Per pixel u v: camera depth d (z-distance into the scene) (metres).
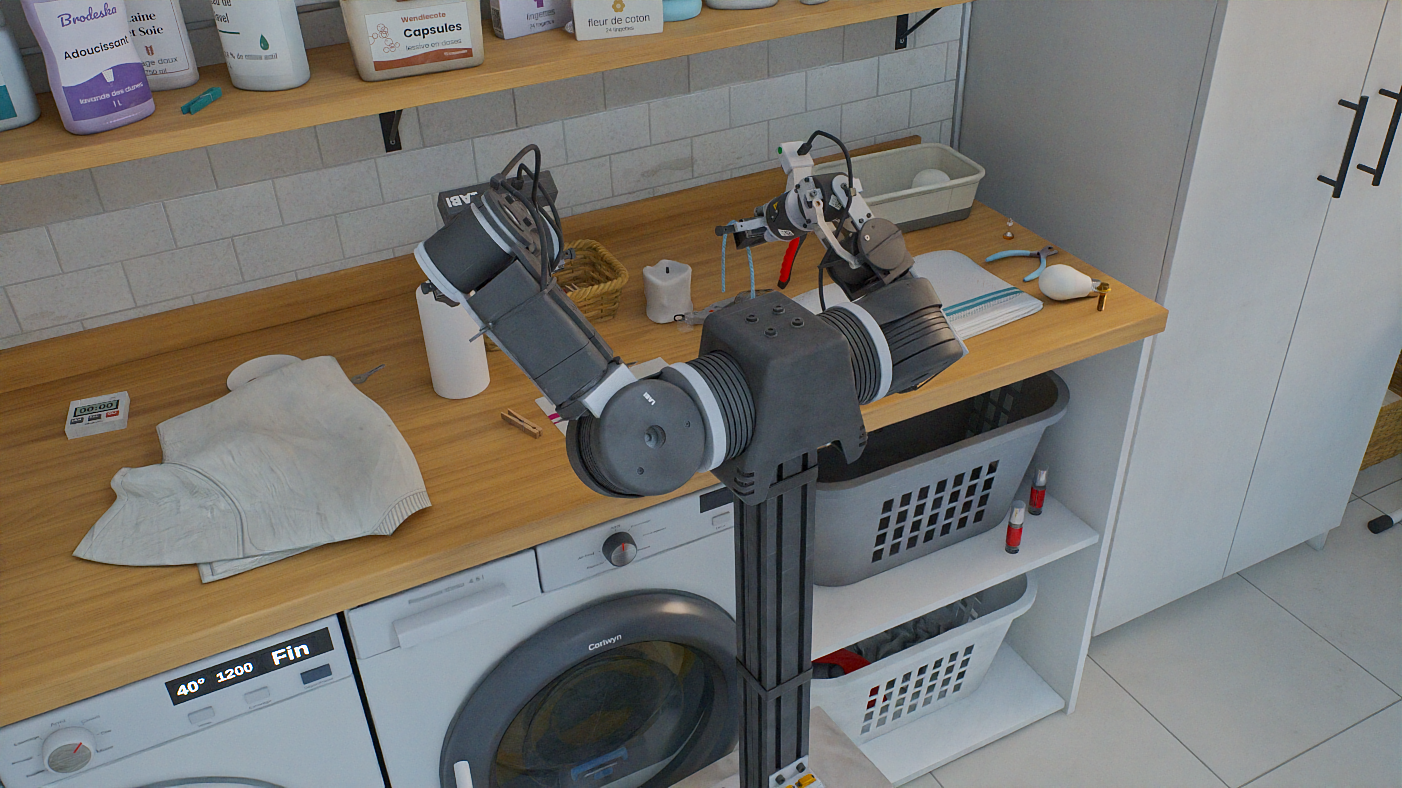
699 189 2.006
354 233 1.780
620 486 0.993
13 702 1.175
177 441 1.440
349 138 1.706
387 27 1.452
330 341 1.733
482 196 0.975
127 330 1.678
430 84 1.477
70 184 1.566
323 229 1.755
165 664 1.234
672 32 1.627
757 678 1.291
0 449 1.528
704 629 1.592
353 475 1.386
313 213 1.736
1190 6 1.670
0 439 1.547
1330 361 2.191
